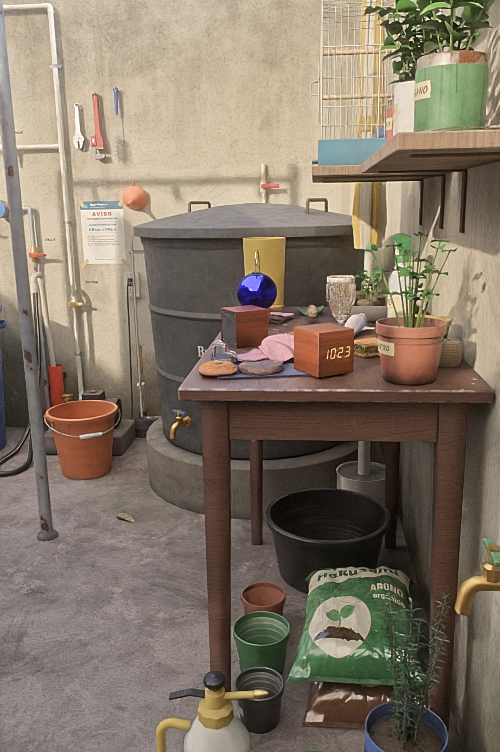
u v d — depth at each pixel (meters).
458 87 0.947
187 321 2.428
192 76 3.092
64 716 1.534
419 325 1.270
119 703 1.572
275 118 3.103
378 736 1.270
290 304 2.349
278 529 1.969
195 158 3.177
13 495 2.728
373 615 1.555
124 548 2.287
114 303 3.380
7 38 3.125
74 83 3.146
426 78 0.966
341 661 1.486
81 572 2.141
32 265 3.371
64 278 3.373
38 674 1.675
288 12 2.992
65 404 3.000
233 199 3.206
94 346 3.443
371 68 2.091
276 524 2.146
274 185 3.126
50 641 1.802
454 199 1.526
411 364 1.182
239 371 1.304
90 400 3.038
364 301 1.859
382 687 1.509
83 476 2.865
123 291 3.361
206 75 3.085
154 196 3.236
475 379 1.231
